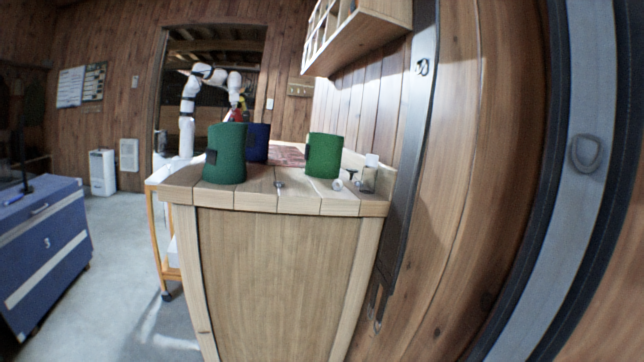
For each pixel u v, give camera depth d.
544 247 0.130
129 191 2.417
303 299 0.585
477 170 0.303
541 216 0.141
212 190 0.440
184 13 2.081
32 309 0.304
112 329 0.651
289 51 2.537
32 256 0.395
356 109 0.826
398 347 0.428
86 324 0.563
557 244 0.115
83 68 1.753
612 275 0.065
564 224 0.110
